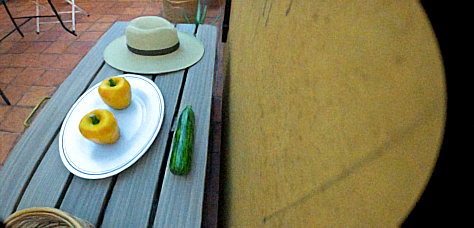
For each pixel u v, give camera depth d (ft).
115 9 7.314
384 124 0.236
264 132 0.803
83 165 1.406
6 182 1.330
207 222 2.549
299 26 0.535
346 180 0.296
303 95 0.487
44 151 1.565
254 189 0.867
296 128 0.510
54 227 1.138
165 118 1.819
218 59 5.118
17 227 0.985
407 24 0.201
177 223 1.226
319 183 0.372
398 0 0.210
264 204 0.699
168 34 2.296
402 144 0.204
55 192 1.320
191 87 2.114
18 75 4.581
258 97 0.956
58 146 1.584
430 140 0.165
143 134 1.630
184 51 2.554
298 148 0.486
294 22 0.573
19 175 1.383
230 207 1.522
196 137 1.684
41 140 1.615
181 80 2.191
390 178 0.213
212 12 7.167
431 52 0.168
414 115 0.191
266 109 0.803
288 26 0.622
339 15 0.348
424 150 0.171
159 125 1.654
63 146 1.495
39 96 4.084
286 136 0.572
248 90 1.232
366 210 0.240
